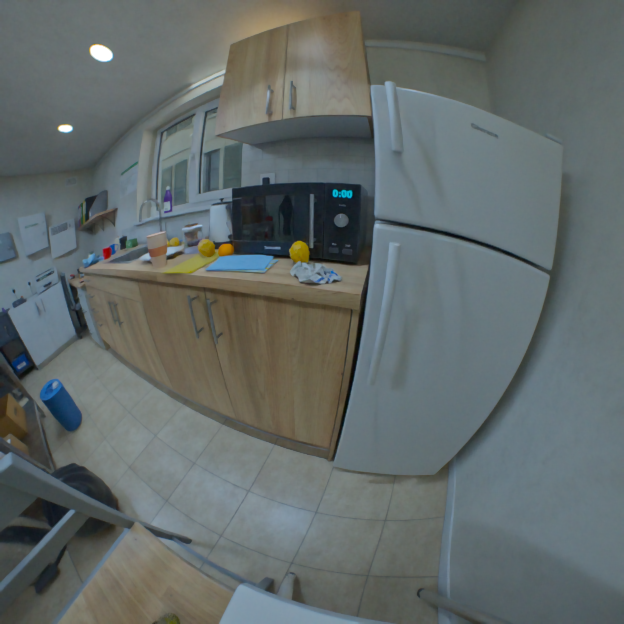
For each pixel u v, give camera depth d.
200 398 1.081
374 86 0.270
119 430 0.897
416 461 0.727
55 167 0.781
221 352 0.834
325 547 0.503
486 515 0.285
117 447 0.773
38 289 1.009
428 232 0.409
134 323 1.036
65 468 0.307
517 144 0.193
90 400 1.001
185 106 0.937
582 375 0.173
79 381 1.117
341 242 0.704
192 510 0.604
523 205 0.265
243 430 1.136
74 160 0.927
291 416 0.873
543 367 0.359
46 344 1.092
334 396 0.746
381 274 0.478
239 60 0.452
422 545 0.406
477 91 0.387
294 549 0.494
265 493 0.787
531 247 0.296
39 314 0.977
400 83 0.556
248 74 0.504
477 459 0.576
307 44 0.365
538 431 0.277
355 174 0.913
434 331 0.489
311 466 0.947
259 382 0.836
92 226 1.849
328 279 0.595
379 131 0.335
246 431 1.132
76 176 1.194
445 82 0.442
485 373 0.477
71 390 0.984
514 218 0.294
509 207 0.290
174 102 0.872
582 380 0.169
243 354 0.795
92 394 1.063
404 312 0.496
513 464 0.320
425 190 0.366
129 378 1.353
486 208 0.323
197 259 0.823
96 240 1.905
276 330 0.699
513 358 0.423
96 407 0.973
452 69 0.370
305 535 0.572
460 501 0.496
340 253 0.721
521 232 0.298
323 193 0.651
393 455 0.741
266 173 1.025
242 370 0.838
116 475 0.592
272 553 0.463
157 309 0.880
